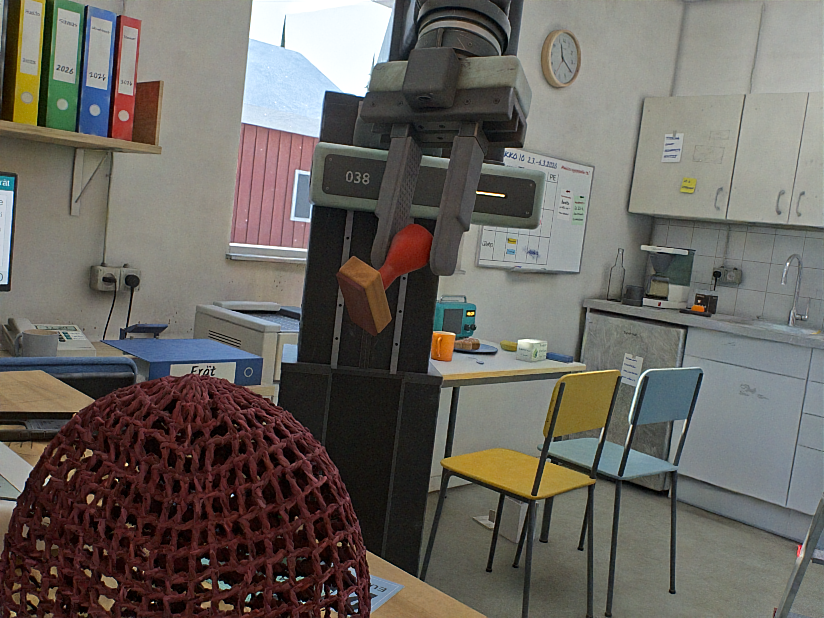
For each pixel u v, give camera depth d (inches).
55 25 79.36
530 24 146.08
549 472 103.17
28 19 77.42
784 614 96.18
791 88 164.54
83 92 81.97
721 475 150.35
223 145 107.41
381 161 47.13
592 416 98.28
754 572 126.25
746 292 170.37
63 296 95.95
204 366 79.13
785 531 144.57
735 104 159.83
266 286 115.53
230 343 96.02
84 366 55.22
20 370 52.65
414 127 23.08
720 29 175.23
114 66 84.71
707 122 163.86
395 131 22.90
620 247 178.00
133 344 82.73
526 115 22.96
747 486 146.91
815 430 138.79
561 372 124.42
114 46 84.80
